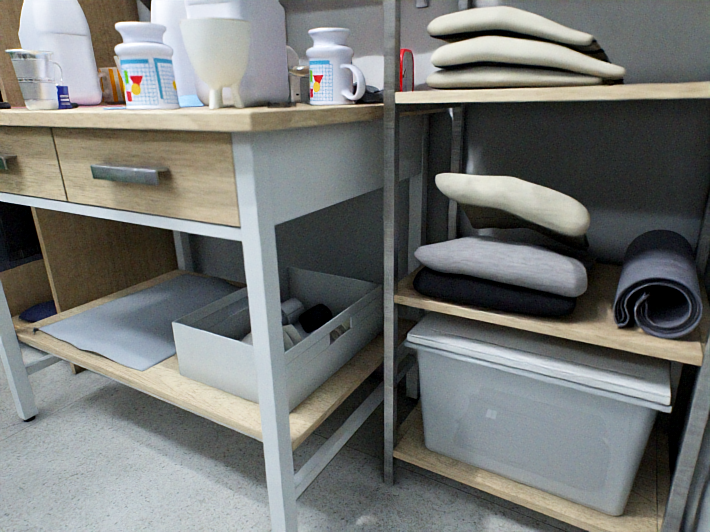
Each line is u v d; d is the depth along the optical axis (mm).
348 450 1211
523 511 1027
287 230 1532
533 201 786
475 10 747
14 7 1280
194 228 762
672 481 789
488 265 822
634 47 948
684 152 958
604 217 1063
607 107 1000
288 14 1303
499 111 1107
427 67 1159
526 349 889
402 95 813
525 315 841
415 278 925
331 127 814
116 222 1616
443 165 1211
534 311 813
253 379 951
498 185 811
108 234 1598
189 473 1150
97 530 1006
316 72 870
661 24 918
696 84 617
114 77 1360
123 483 1126
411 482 1108
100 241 1577
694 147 948
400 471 1141
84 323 1301
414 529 989
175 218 781
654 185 999
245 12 790
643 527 868
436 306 901
